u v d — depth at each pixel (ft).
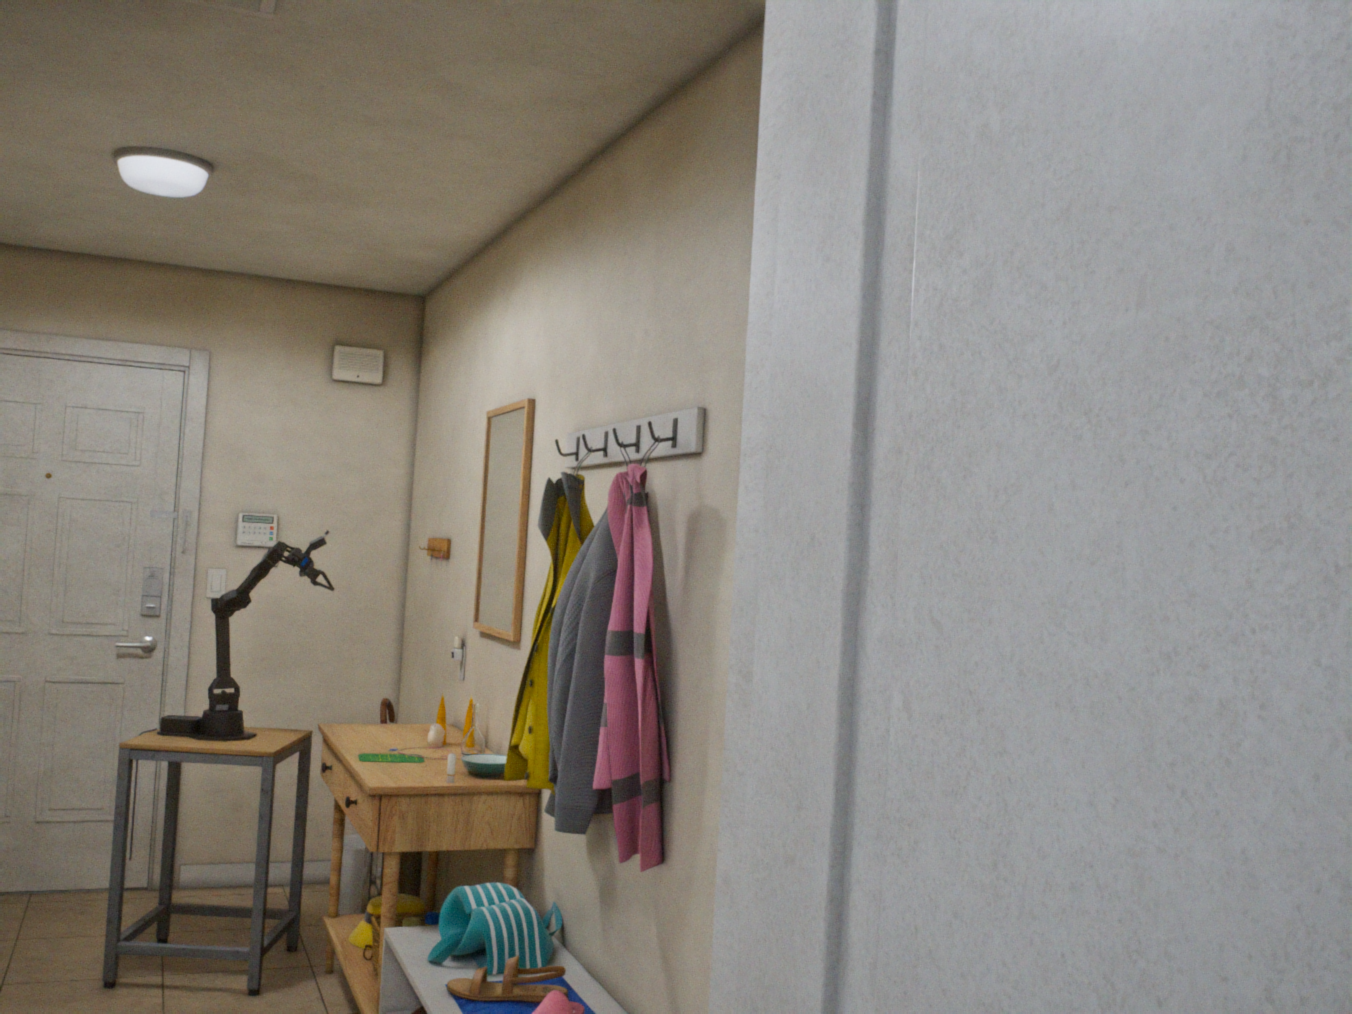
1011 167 1.814
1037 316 1.733
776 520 2.456
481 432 14.377
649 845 8.560
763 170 2.947
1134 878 1.484
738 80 8.379
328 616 17.574
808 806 2.250
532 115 10.117
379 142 11.051
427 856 15.496
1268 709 1.316
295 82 9.678
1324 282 1.285
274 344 17.352
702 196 8.818
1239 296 1.391
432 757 12.412
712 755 8.046
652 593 8.652
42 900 15.955
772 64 2.940
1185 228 1.477
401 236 14.509
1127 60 1.593
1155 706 1.471
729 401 8.169
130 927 13.684
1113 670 1.542
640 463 8.786
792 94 2.518
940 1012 1.839
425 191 12.545
